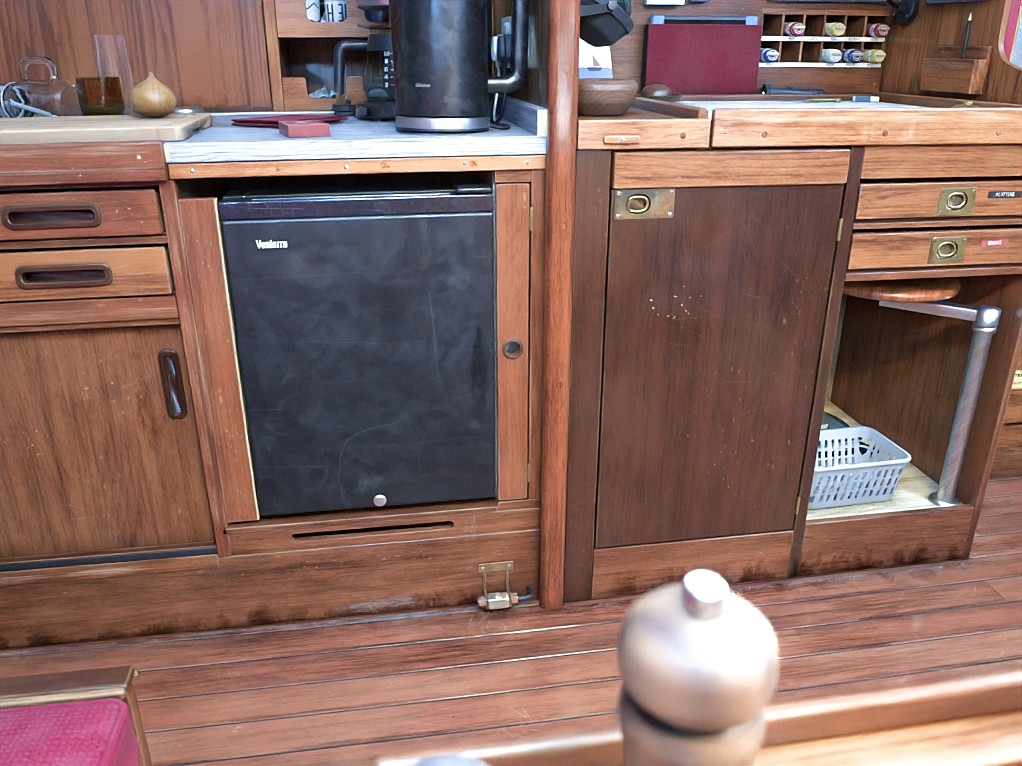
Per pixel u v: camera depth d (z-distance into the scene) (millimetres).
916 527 1692
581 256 1355
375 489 1474
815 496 1729
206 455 1401
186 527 1478
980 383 1626
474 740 1294
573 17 1199
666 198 1338
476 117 1311
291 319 1332
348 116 1676
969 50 1620
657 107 1480
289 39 1978
